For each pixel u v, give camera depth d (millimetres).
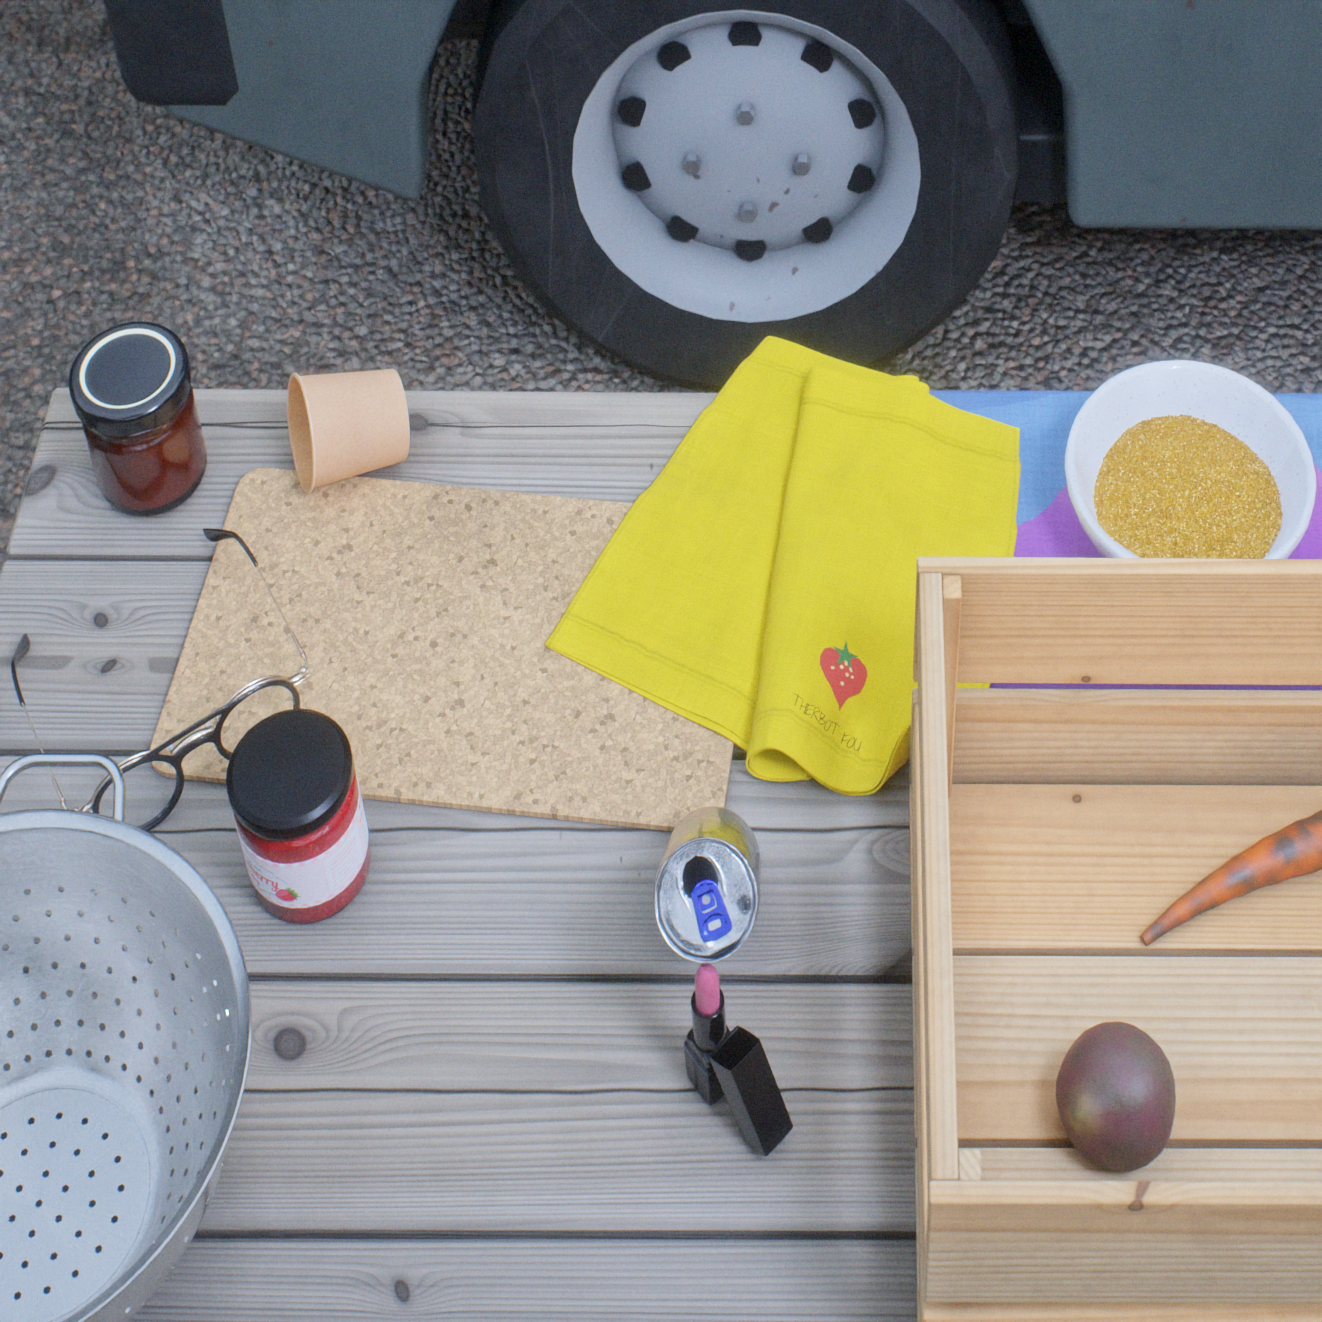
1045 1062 1173
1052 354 2578
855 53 2243
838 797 1281
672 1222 1129
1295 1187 973
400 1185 1137
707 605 1353
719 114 2310
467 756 1288
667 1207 1133
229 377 2535
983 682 1230
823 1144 1155
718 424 1447
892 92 2271
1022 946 1215
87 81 2837
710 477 1419
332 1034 1187
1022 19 2423
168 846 1107
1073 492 1345
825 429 1431
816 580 1348
